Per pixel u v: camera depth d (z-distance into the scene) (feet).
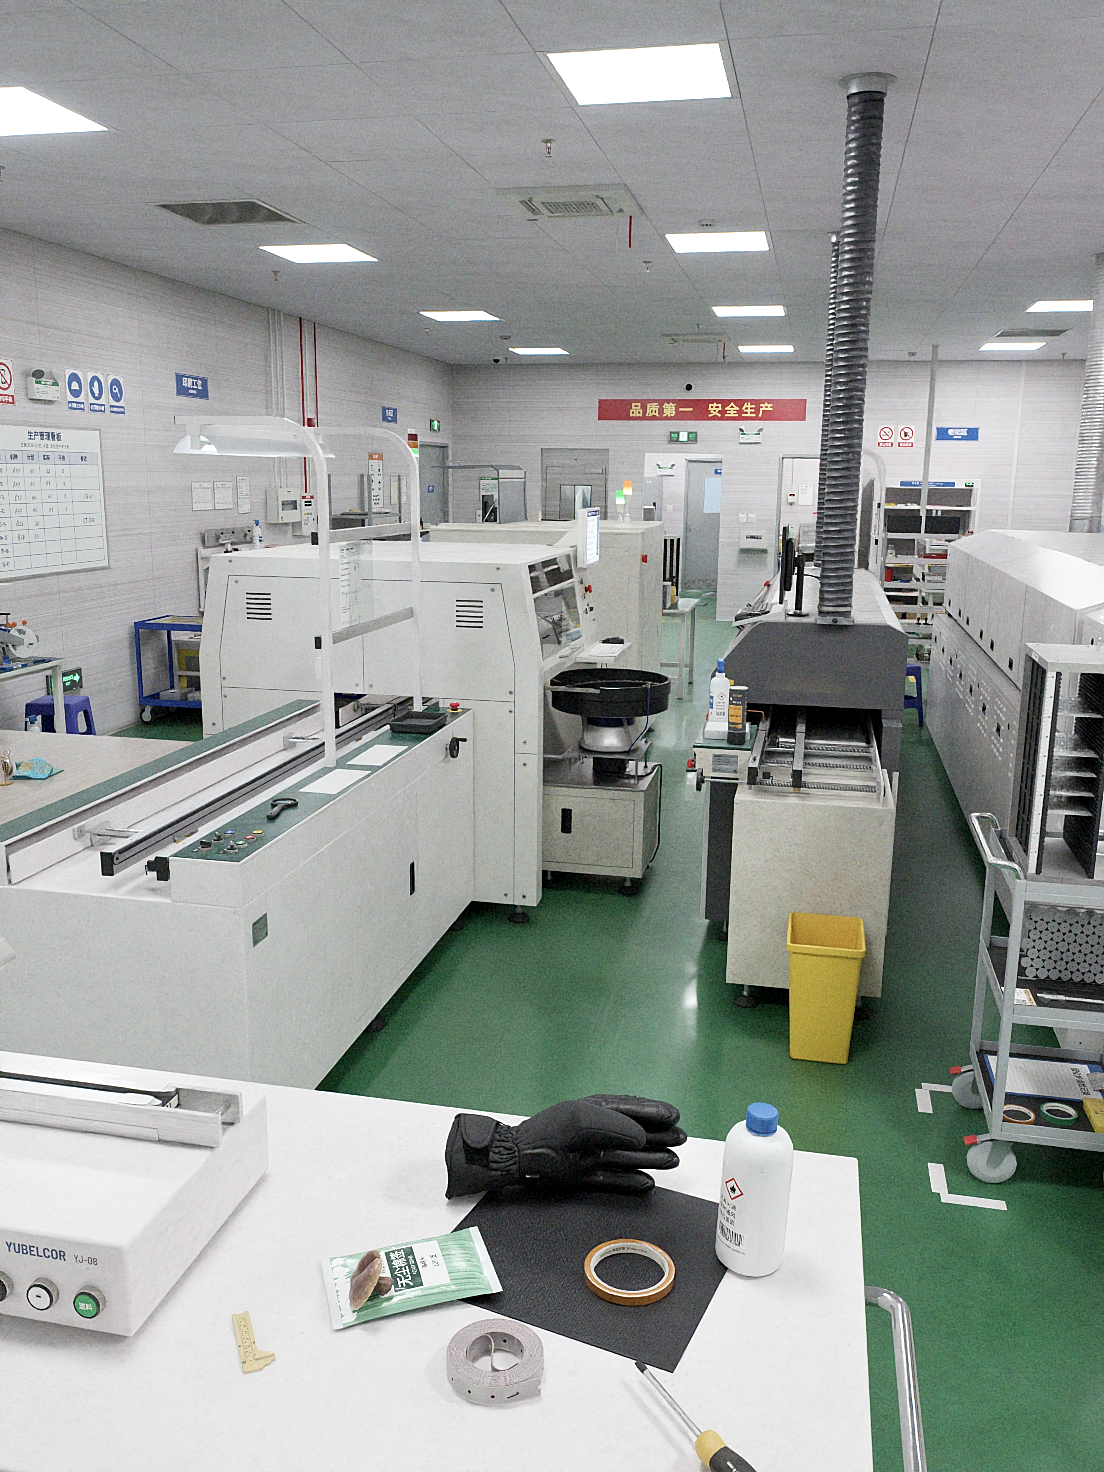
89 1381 3.624
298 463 36.928
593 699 16.843
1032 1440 7.651
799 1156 4.869
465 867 15.777
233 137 16.756
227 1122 4.404
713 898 15.626
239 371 32.904
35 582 24.842
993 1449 7.576
